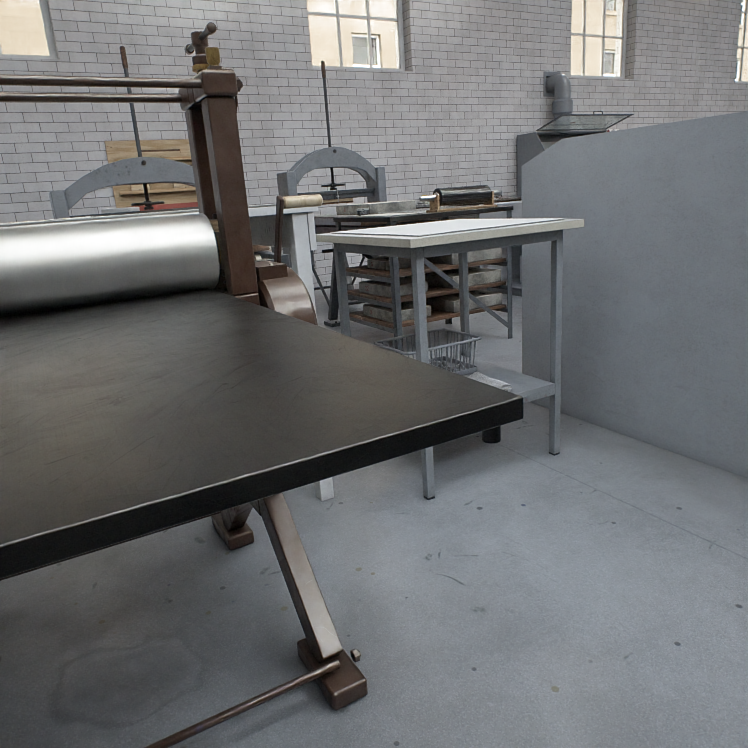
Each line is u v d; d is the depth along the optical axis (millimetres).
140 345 876
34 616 1665
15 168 5532
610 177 2368
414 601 1613
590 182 2454
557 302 2243
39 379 731
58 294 1223
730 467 2172
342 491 2245
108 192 5942
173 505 410
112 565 1880
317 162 5292
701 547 1755
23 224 1587
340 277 2398
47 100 1276
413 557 1808
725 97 10168
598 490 2118
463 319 2748
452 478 2283
